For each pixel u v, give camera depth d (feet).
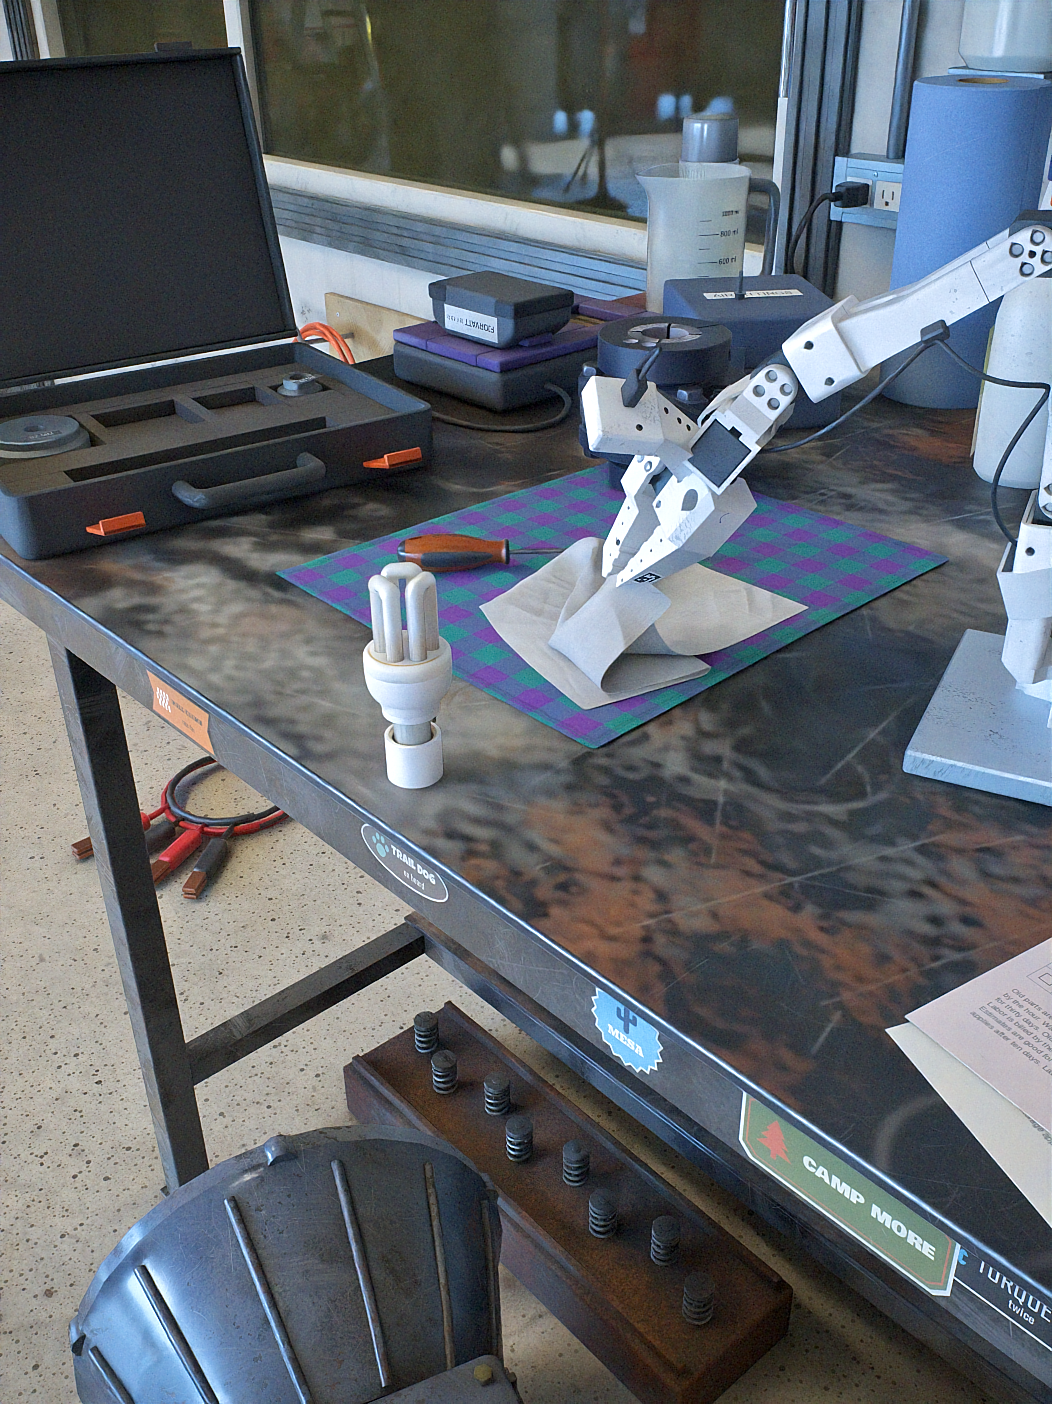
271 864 6.887
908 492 3.407
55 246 3.755
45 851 7.013
